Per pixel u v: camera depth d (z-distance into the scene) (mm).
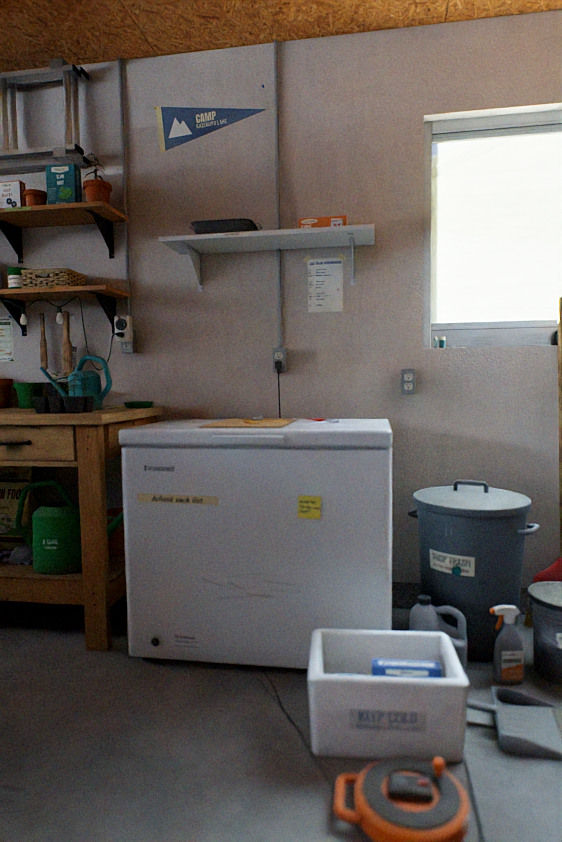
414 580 2424
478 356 2306
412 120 2276
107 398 2592
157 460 1908
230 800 1338
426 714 1446
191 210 2457
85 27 2225
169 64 2422
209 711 1700
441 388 2341
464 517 1911
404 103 2276
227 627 1914
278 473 1841
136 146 2475
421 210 2298
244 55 2366
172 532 1919
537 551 2329
